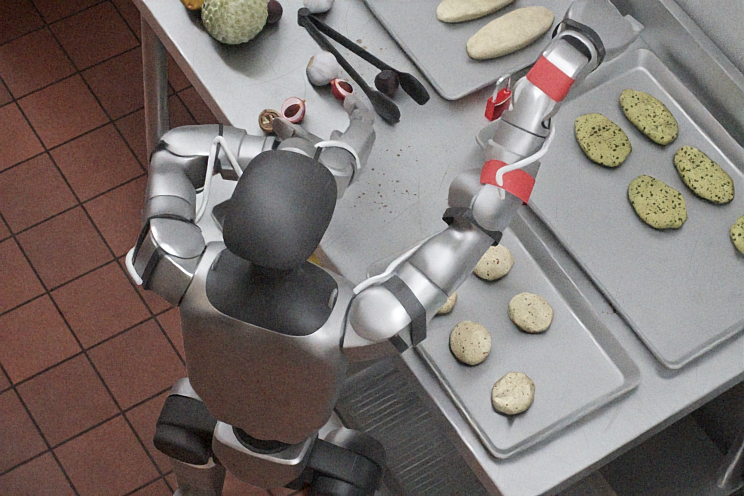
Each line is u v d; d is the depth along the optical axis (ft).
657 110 8.102
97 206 11.031
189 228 6.647
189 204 6.801
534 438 7.025
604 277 7.609
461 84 8.144
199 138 7.040
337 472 7.593
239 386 6.821
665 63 8.357
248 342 6.502
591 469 7.140
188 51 8.078
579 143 7.978
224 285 6.456
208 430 7.615
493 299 7.478
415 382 7.255
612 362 7.358
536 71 6.453
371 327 6.457
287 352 6.481
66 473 9.938
